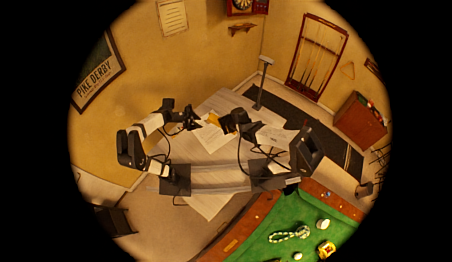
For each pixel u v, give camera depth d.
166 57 0.914
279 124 0.888
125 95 0.786
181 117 0.598
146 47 0.692
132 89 0.818
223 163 0.744
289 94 2.316
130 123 0.967
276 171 0.505
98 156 0.727
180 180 0.640
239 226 0.589
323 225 0.499
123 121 0.885
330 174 1.457
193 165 0.735
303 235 0.481
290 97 2.271
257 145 0.482
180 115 0.596
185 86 1.335
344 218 0.503
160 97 1.135
